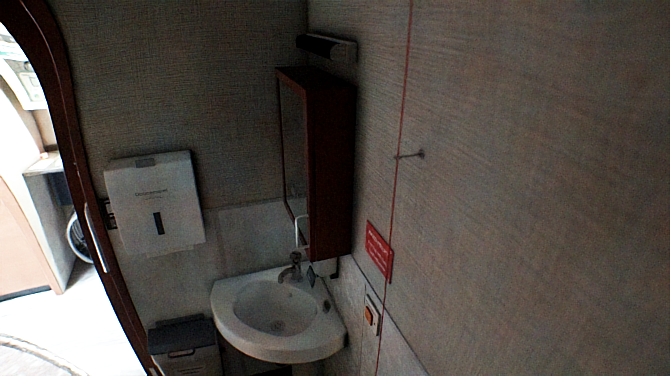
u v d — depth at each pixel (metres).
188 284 1.493
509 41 0.426
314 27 1.154
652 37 0.271
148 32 1.053
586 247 0.358
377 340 1.016
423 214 0.687
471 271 0.572
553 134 0.389
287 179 1.280
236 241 1.484
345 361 1.383
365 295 1.031
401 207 0.767
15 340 1.199
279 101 1.206
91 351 1.965
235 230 1.460
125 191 1.121
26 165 2.158
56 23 0.928
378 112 0.806
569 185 0.376
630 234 0.302
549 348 0.416
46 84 1.091
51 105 1.124
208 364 1.503
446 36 0.544
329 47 0.869
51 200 2.469
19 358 1.146
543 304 0.429
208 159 1.299
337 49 0.843
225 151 1.308
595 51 0.309
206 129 1.251
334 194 1.011
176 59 1.121
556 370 0.402
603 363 0.344
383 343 0.975
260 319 1.490
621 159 0.302
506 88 0.448
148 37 1.059
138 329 1.493
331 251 1.099
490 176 0.501
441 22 0.549
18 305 2.296
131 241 1.200
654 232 0.284
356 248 1.079
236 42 1.163
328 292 1.463
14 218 2.049
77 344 2.002
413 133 0.679
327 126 0.913
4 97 2.094
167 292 1.475
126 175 1.107
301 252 1.627
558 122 0.378
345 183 1.008
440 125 0.595
